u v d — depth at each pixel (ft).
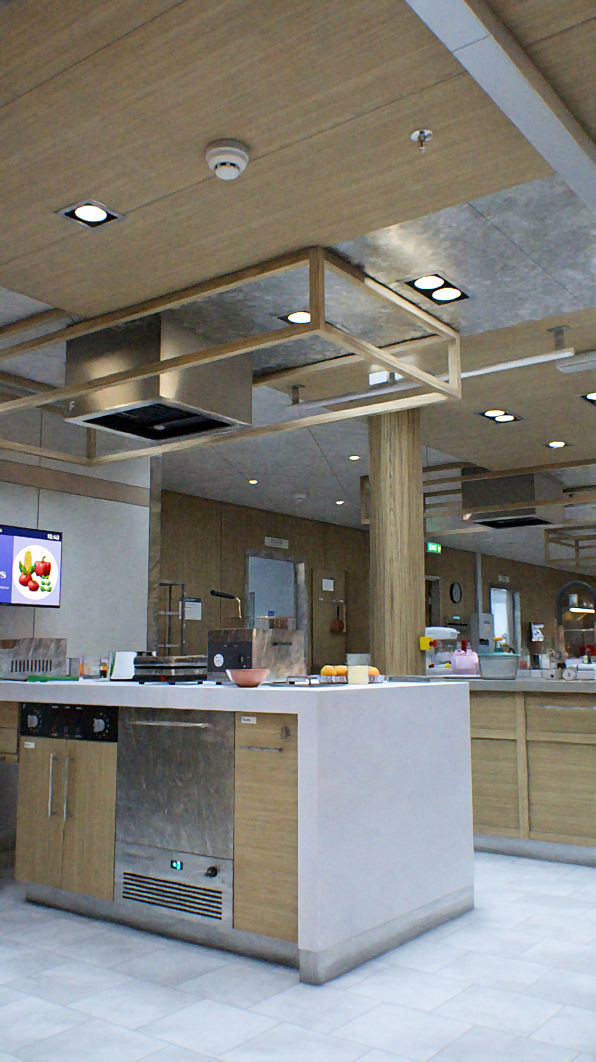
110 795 11.708
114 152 8.658
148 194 9.446
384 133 8.350
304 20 6.865
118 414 14.494
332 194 9.452
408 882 11.036
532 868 14.689
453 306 12.484
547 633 52.057
